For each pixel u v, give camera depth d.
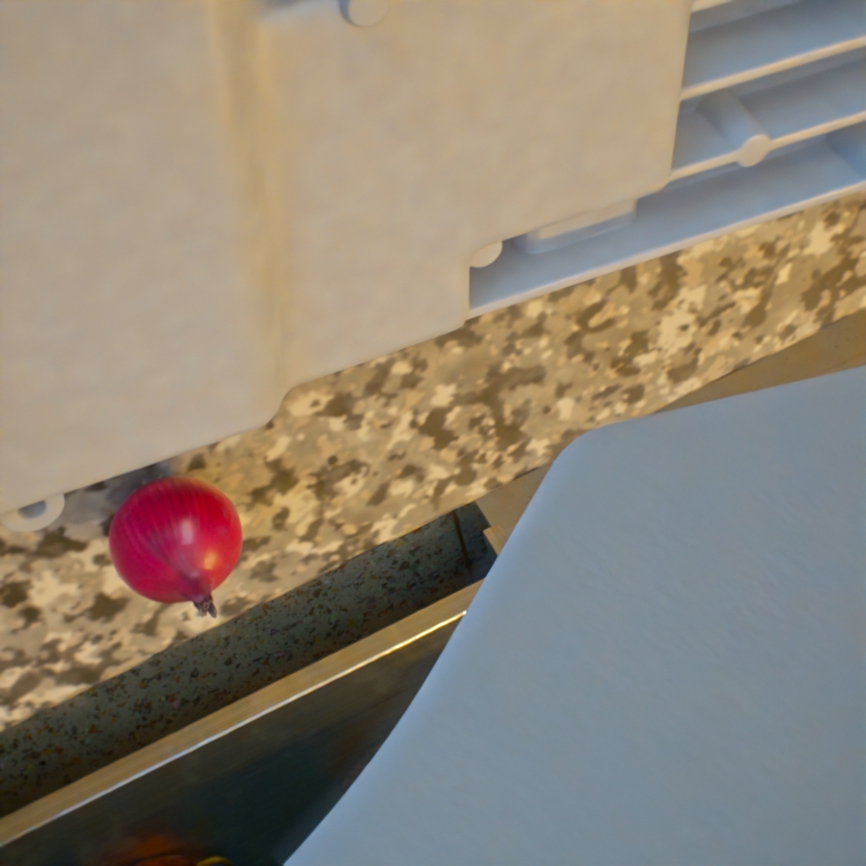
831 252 0.342
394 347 0.251
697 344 0.344
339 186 0.224
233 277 0.220
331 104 0.214
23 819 1.707
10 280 0.204
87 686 0.335
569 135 0.237
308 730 1.796
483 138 0.230
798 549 0.050
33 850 1.726
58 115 0.191
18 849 1.713
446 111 0.224
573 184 0.244
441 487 0.340
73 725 1.946
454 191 0.234
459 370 0.317
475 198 0.237
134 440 0.233
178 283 0.216
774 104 0.264
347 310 0.241
